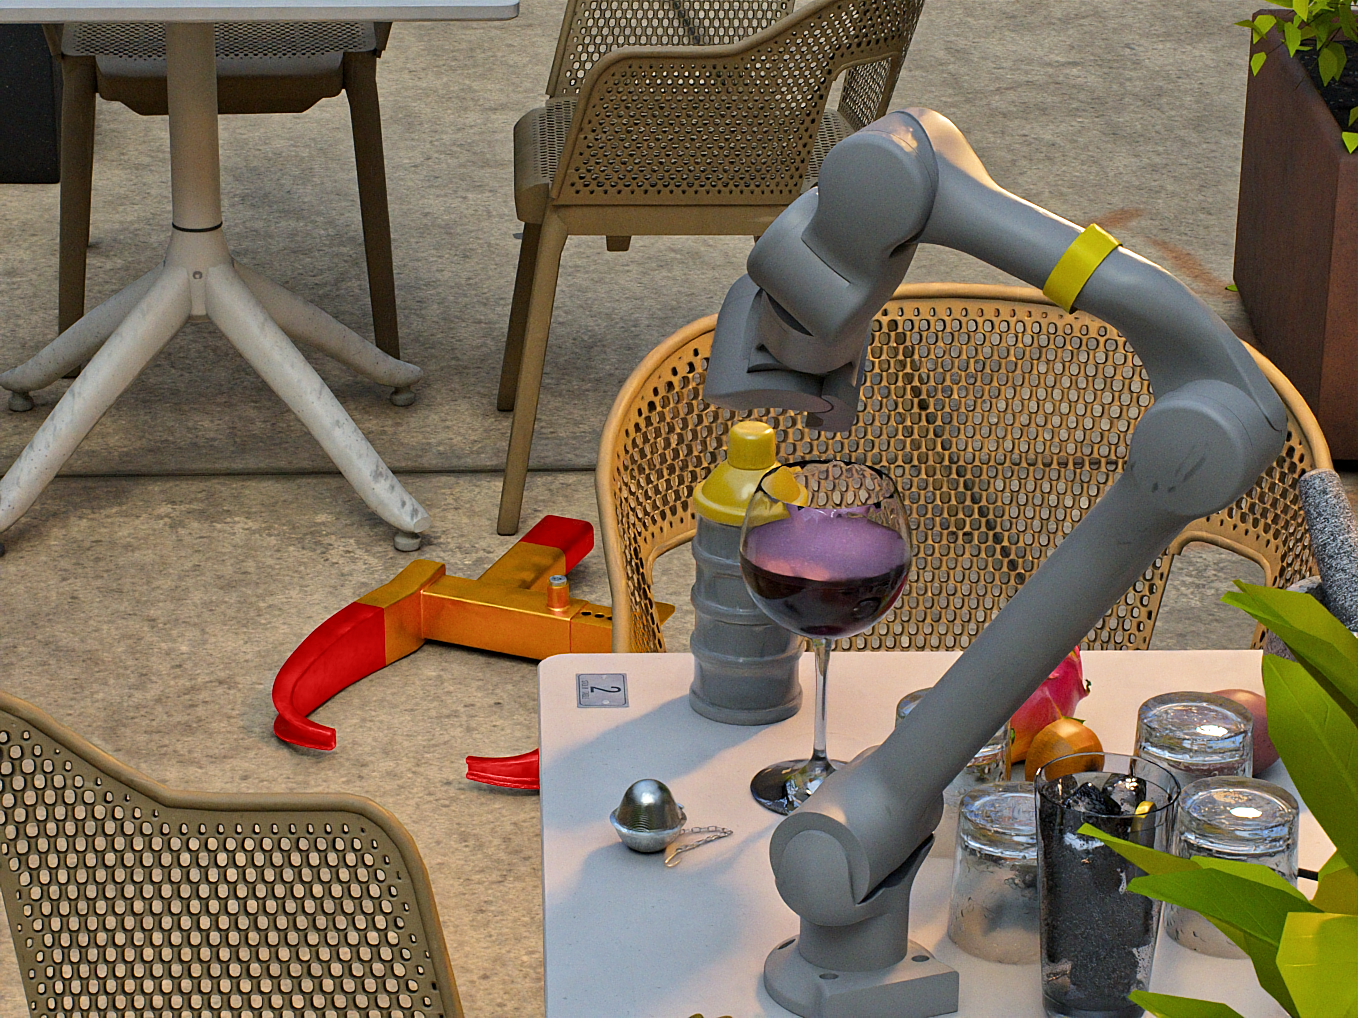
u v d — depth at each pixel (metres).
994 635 2.156
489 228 6.051
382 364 5.233
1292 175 5.260
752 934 2.358
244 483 5.030
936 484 4.871
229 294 4.898
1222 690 2.565
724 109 4.650
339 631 4.411
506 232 6.034
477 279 5.818
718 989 2.294
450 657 4.525
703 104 4.644
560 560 4.648
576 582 4.739
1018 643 2.144
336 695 4.422
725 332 2.330
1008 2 7.406
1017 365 3.280
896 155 2.064
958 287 3.273
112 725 4.340
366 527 4.895
